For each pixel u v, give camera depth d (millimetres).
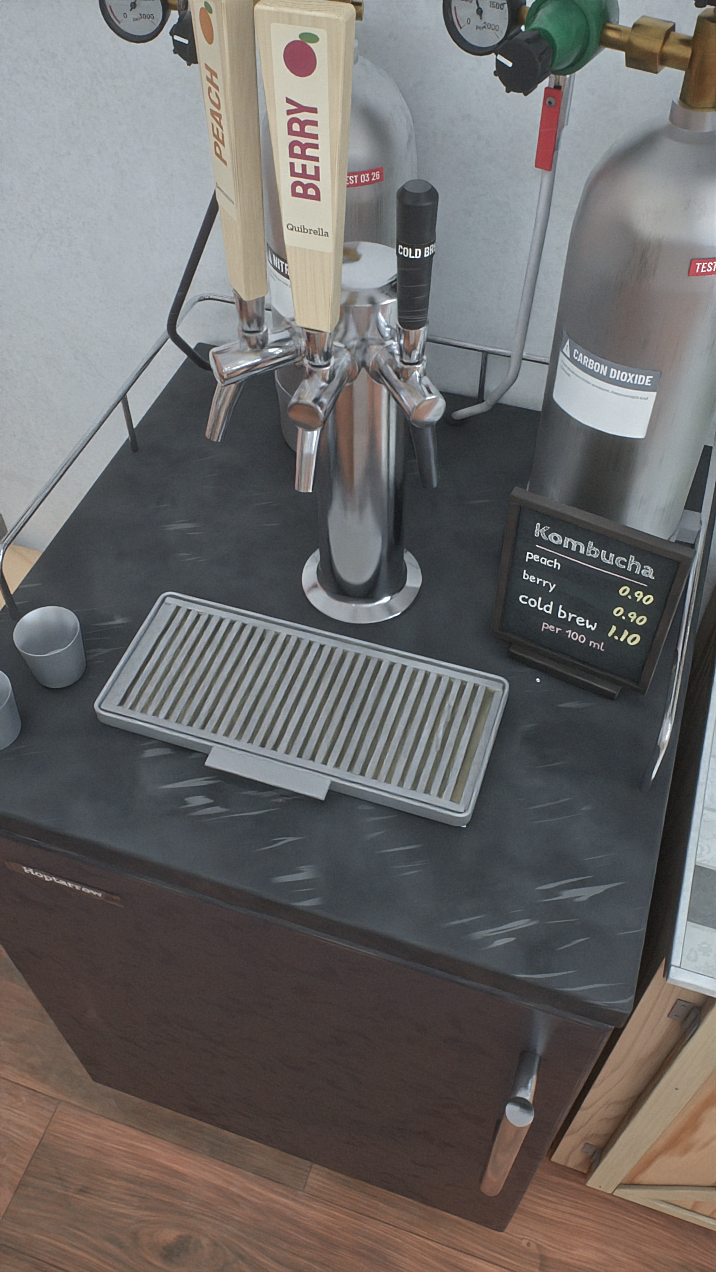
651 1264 1388
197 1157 1473
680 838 971
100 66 1009
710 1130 1120
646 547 747
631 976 723
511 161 948
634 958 731
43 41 1009
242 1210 1430
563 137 918
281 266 897
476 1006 786
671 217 648
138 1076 1336
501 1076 885
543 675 890
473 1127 1024
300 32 516
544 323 1061
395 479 829
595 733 852
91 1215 1427
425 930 744
